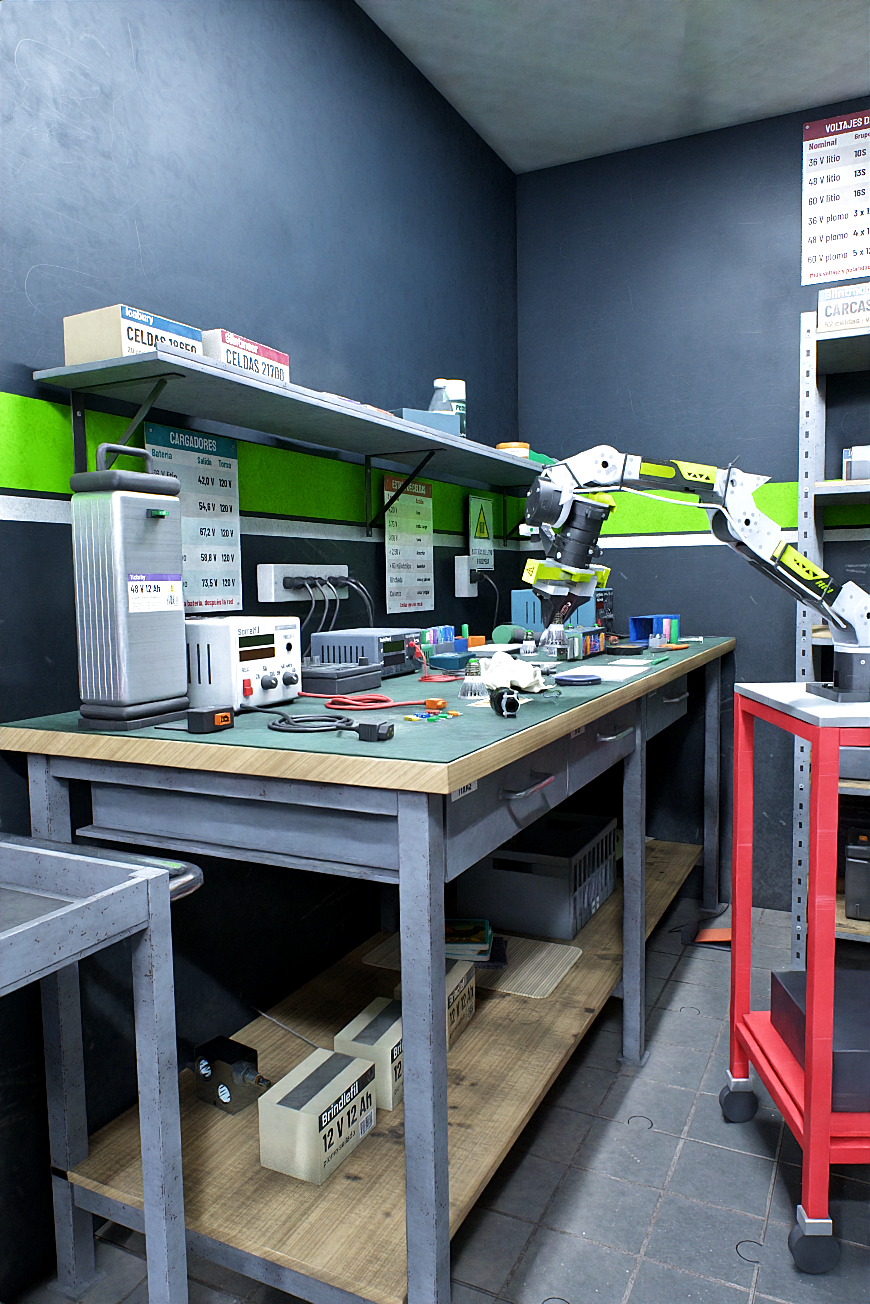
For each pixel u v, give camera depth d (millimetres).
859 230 2578
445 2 2105
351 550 2133
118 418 1477
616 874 2602
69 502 1392
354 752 1008
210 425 1680
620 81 2455
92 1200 1305
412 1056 1034
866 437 2616
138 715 1199
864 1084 1384
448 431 2104
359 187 2131
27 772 1333
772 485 2739
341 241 2066
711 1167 1603
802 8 2144
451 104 2562
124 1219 1278
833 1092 1387
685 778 2928
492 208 2845
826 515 2679
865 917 2362
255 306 1791
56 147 1354
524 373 3060
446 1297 1071
